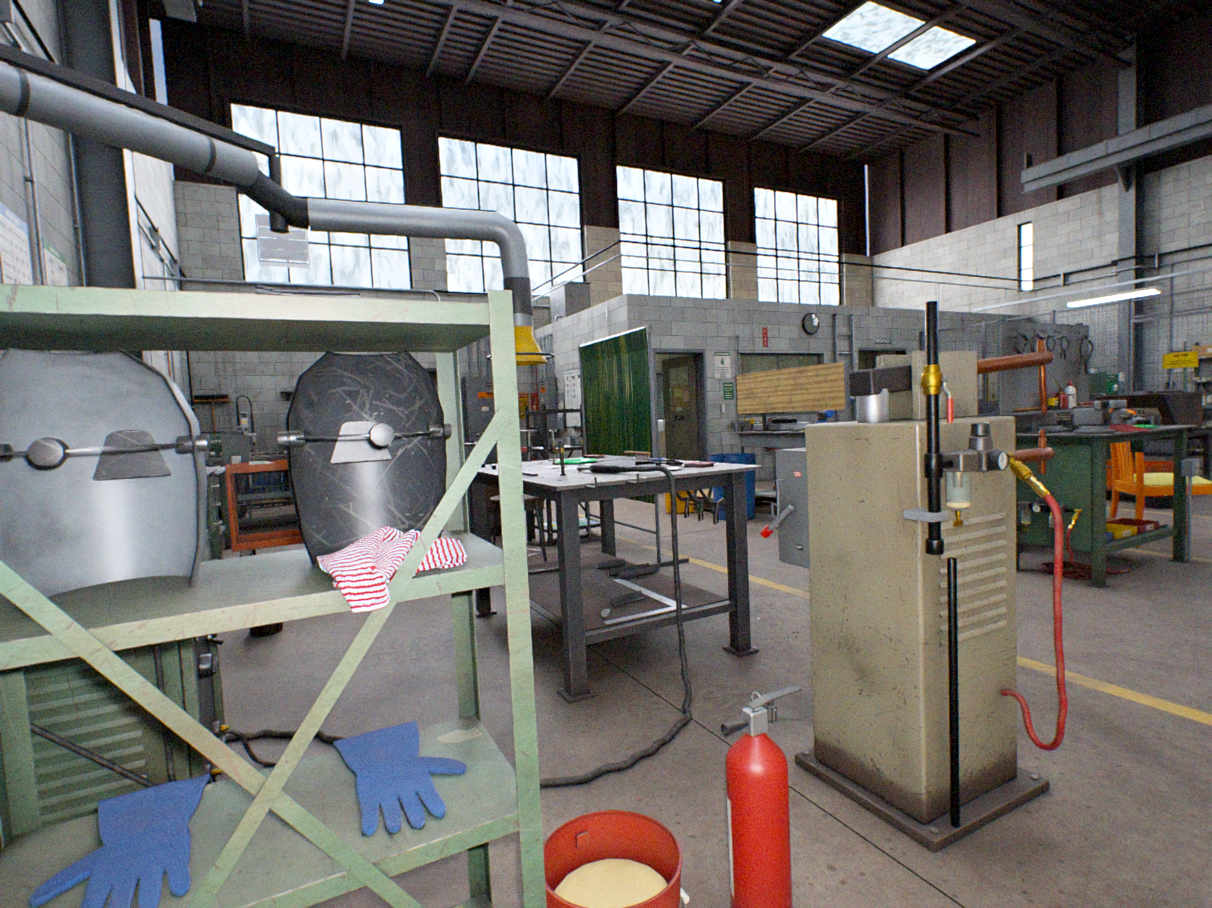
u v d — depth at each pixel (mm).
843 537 1771
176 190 9381
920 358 1715
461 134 11318
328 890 832
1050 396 4283
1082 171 11425
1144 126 10566
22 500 854
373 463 1129
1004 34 10712
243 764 778
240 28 9647
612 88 11958
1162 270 10986
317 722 811
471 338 1043
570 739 2184
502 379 914
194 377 9565
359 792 1009
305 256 9941
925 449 1554
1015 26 10563
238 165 2904
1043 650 2756
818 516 1849
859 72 11503
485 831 929
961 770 1666
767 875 1297
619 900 1219
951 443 1600
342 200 3259
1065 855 1521
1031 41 11050
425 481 1108
